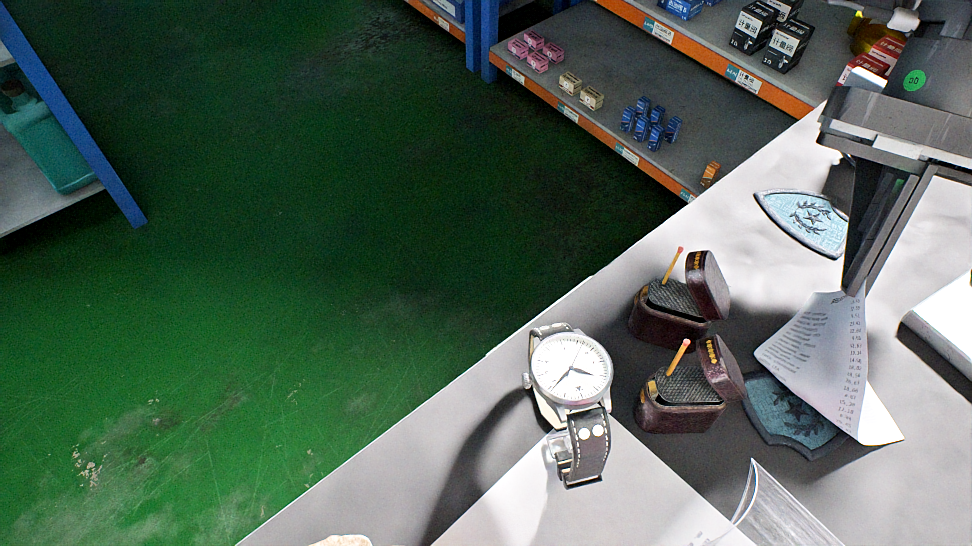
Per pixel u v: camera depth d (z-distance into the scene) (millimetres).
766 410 368
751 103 1803
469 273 1607
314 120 1956
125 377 1424
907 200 332
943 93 323
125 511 1249
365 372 1436
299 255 1637
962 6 312
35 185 1588
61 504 1256
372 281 1589
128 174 1809
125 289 1569
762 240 447
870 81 531
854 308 350
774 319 407
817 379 362
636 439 358
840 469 348
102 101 2003
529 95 2037
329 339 1487
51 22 2264
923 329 393
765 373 381
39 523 1234
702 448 355
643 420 352
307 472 1298
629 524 330
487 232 1689
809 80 1256
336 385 1416
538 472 346
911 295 419
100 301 1547
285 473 1297
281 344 1478
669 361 388
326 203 1747
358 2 2358
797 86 1244
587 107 1787
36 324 1506
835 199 468
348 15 2306
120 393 1401
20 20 2270
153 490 1274
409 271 1609
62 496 1265
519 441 357
